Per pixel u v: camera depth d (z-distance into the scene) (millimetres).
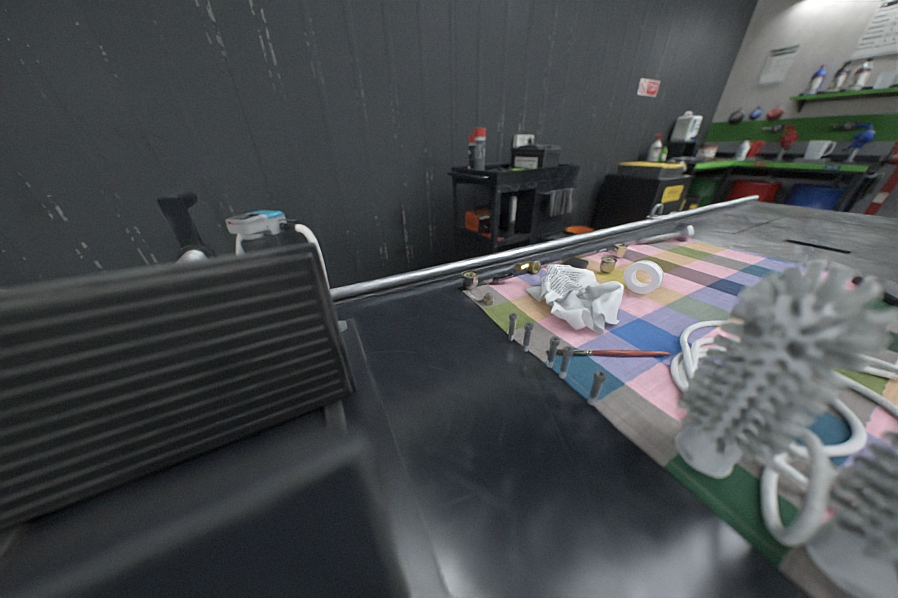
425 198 1992
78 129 1139
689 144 3060
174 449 208
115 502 202
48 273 1269
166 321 172
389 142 1722
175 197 288
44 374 155
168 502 61
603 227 2883
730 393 179
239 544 62
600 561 176
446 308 444
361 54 1475
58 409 164
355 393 288
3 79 1013
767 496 200
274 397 229
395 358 343
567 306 429
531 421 264
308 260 197
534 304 450
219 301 181
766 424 176
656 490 211
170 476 218
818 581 166
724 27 2737
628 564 174
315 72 1415
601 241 731
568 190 1759
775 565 173
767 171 3031
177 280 166
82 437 176
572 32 1992
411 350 355
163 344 176
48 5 994
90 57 1081
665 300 457
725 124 3234
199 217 1440
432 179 1957
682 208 3064
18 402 155
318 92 1455
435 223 2117
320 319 220
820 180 2735
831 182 2681
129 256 1375
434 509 201
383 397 290
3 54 993
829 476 155
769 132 2952
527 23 1818
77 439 175
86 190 1219
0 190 1111
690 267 575
